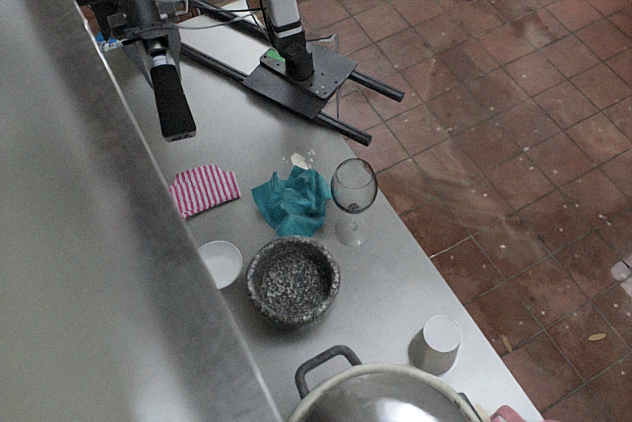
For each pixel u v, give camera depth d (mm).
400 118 2239
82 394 52
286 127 1220
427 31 2480
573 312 1833
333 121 1205
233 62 1318
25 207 62
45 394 52
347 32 2483
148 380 53
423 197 2056
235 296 1028
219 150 1192
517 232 1980
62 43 548
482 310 1838
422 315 1006
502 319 1822
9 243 60
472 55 2404
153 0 938
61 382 53
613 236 1966
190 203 1113
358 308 1014
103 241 61
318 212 1109
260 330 996
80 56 539
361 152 2159
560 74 2345
